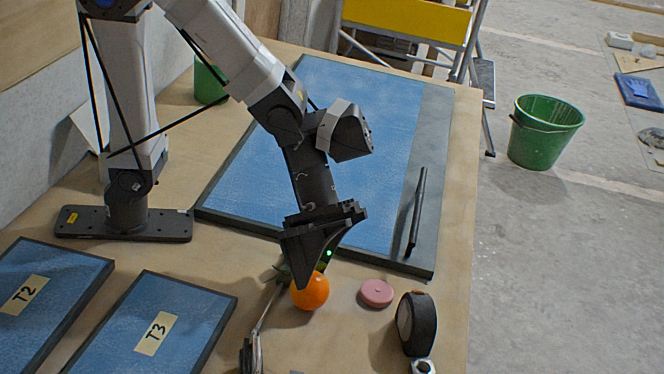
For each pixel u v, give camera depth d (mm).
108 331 770
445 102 1464
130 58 774
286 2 2552
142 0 751
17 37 820
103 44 764
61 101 984
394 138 1282
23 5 816
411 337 808
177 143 1174
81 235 916
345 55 3213
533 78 3792
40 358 729
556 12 5029
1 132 863
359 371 798
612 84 3901
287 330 836
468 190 1195
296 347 814
